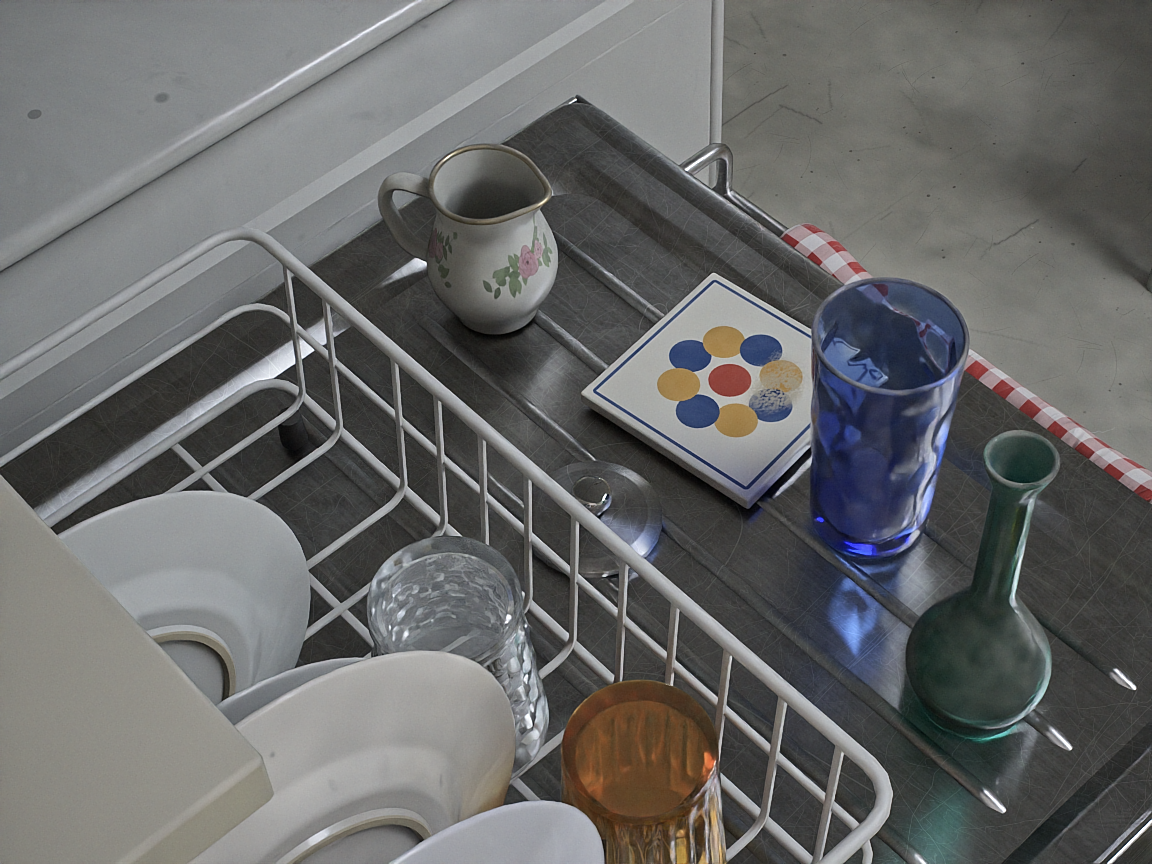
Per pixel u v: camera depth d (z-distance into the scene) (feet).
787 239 3.875
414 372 2.893
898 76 8.231
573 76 3.984
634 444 3.322
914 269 7.561
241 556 2.577
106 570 2.407
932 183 7.840
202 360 3.445
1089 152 7.913
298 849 2.205
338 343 3.486
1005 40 8.343
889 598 3.103
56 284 3.523
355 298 3.523
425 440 3.020
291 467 3.215
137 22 3.861
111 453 3.327
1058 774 2.913
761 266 3.532
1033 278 7.509
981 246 7.621
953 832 2.862
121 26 3.856
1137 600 3.092
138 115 3.696
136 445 3.339
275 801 2.173
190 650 2.548
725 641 2.588
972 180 7.842
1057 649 3.044
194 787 1.481
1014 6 8.475
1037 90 8.147
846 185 7.852
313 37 3.813
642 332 3.475
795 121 8.089
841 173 7.894
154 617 2.463
